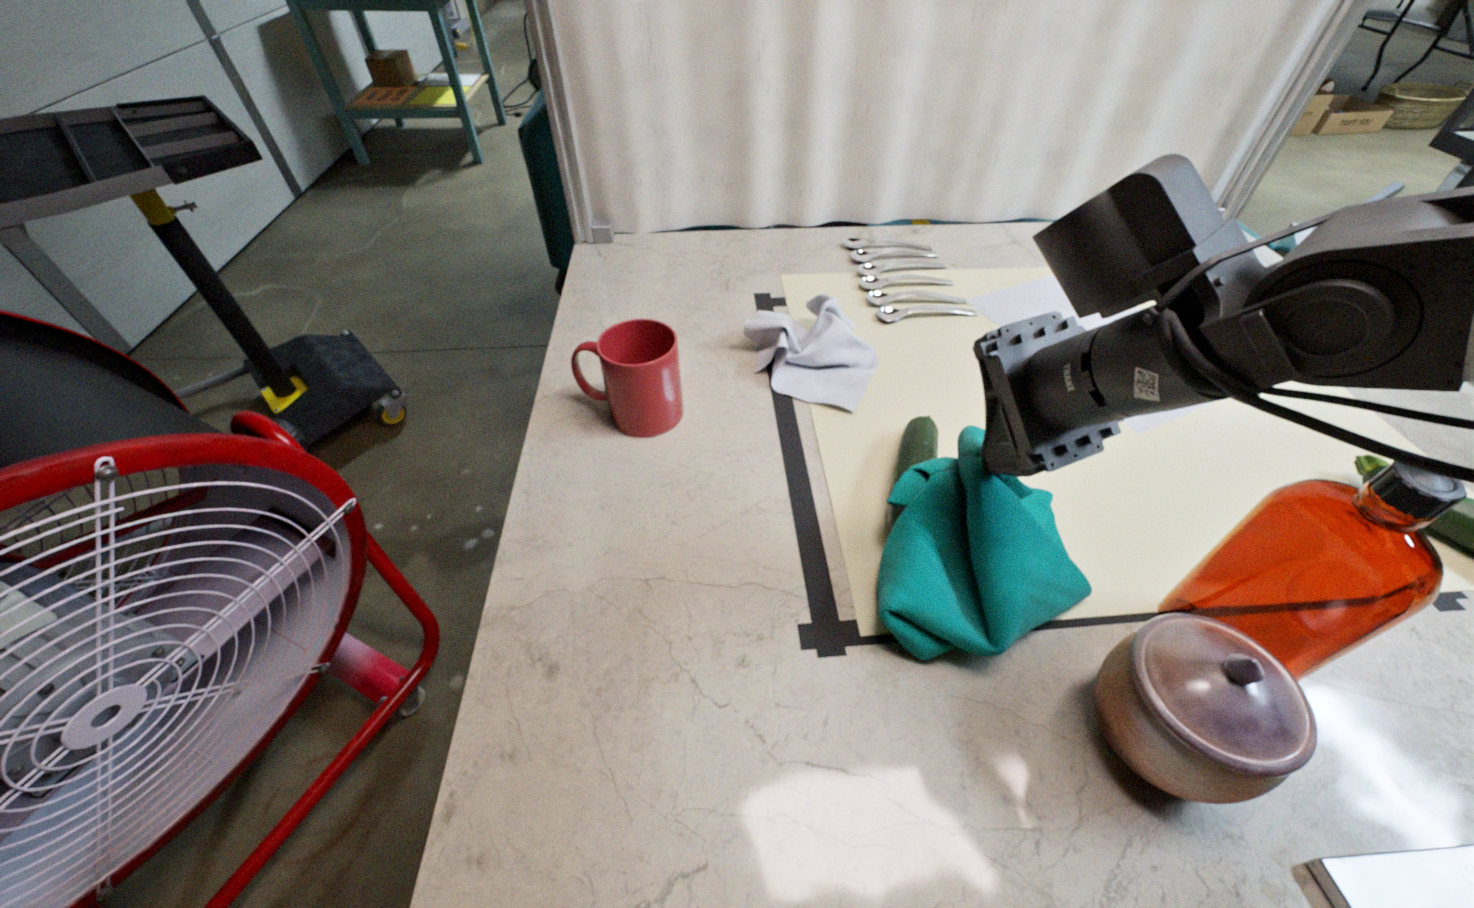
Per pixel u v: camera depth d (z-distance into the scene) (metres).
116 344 1.894
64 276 1.760
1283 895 0.378
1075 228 0.300
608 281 0.878
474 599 1.345
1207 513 0.587
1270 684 0.366
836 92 0.876
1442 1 5.708
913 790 0.416
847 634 0.497
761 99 0.864
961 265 0.921
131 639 0.678
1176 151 0.974
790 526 0.574
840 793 0.414
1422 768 0.430
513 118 3.567
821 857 0.388
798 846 0.392
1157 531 0.571
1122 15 0.830
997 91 0.883
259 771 1.095
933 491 0.526
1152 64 0.879
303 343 1.748
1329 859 0.380
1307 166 3.143
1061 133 0.940
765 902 0.371
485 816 0.402
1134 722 0.386
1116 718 0.400
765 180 0.948
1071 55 0.864
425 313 2.132
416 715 1.167
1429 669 0.481
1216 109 0.925
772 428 0.667
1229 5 0.839
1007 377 0.388
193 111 1.411
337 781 1.084
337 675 1.155
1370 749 0.438
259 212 2.519
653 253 0.936
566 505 0.589
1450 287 0.213
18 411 0.590
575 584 0.528
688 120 0.887
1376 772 0.428
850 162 0.951
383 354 1.965
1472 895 0.368
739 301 0.843
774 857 0.388
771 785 0.417
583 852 0.388
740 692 0.463
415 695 1.147
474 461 1.638
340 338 1.833
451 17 5.311
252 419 0.889
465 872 0.380
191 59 2.239
